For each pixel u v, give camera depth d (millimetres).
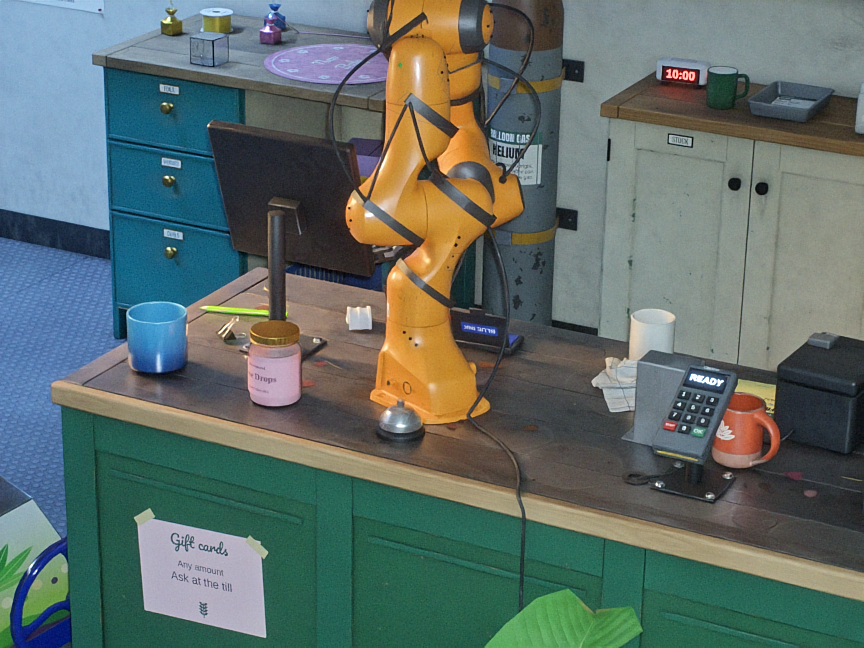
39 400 6136
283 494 3790
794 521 3474
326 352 4089
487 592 3664
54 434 5928
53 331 6612
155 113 6207
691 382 3557
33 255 7224
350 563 3770
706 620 3483
